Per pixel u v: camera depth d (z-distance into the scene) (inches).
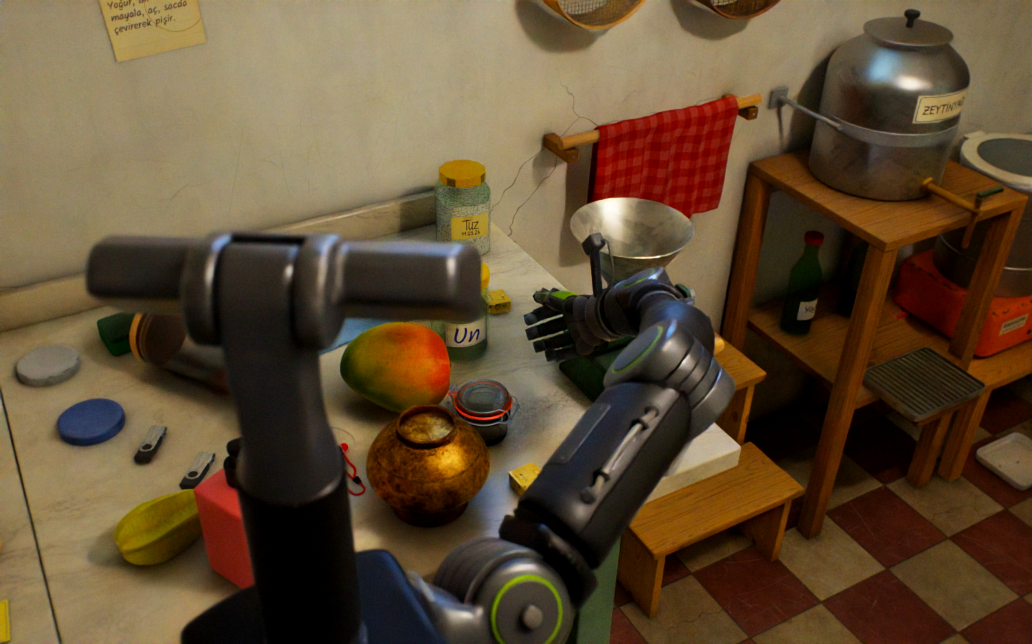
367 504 49.17
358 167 67.72
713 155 78.28
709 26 76.30
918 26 77.25
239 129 62.24
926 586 88.51
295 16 60.31
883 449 103.22
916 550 91.95
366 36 63.18
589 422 33.35
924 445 96.03
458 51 66.91
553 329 53.56
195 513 45.88
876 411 108.26
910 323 100.98
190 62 58.67
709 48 77.42
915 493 98.01
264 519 22.70
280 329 19.85
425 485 45.47
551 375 57.78
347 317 23.34
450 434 46.10
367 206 69.20
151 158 60.46
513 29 68.10
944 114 76.23
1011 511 96.18
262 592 24.48
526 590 29.76
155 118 59.35
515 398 52.37
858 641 83.62
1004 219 81.69
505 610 29.46
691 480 52.26
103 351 59.15
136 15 55.81
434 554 46.59
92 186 59.59
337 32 62.11
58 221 59.67
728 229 89.25
